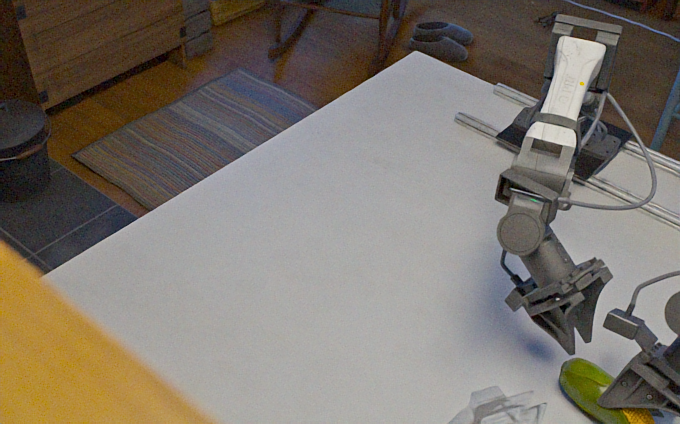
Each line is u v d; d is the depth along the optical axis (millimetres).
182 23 3161
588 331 1077
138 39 3020
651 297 1266
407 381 1126
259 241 1332
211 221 1365
